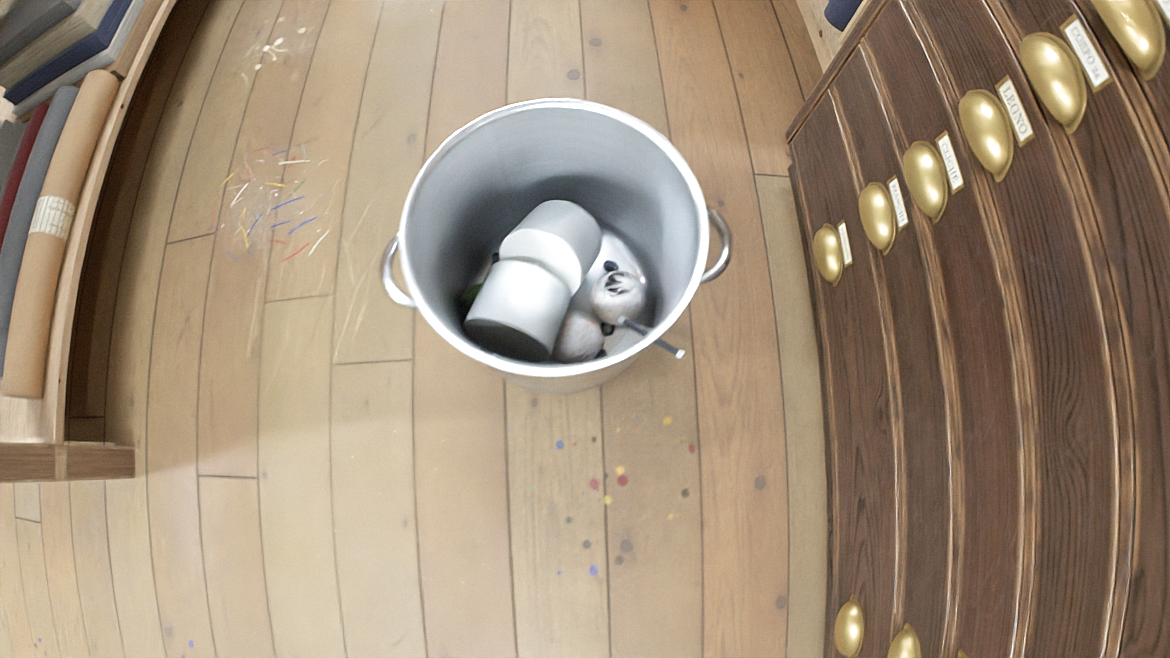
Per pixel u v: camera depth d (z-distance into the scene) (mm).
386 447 788
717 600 764
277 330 809
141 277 821
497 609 759
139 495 767
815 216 705
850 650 586
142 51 665
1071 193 248
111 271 823
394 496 779
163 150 859
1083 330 256
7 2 1029
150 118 872
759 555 773
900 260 503
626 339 791
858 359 619
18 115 607
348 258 825
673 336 814
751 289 826
